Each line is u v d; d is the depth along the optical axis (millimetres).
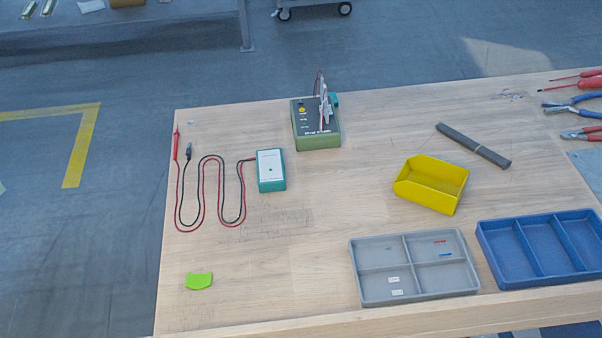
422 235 1004
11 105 2848
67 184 2400
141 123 2690
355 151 1195
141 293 1975
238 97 2811
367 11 3403
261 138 1241
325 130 1179
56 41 3304
